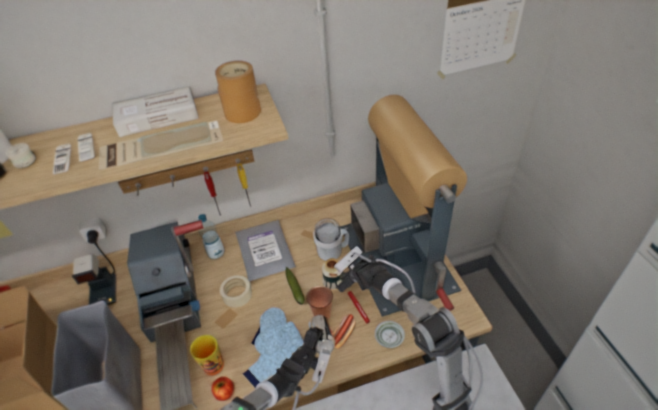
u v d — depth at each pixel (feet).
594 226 5.999
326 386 4.730
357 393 4.623
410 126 4.441
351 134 5.815
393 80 5.465
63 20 3.975
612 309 4.005
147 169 4.069
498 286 8.837
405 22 5.008
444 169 3.996
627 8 4.691
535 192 7.013
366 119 5.730
